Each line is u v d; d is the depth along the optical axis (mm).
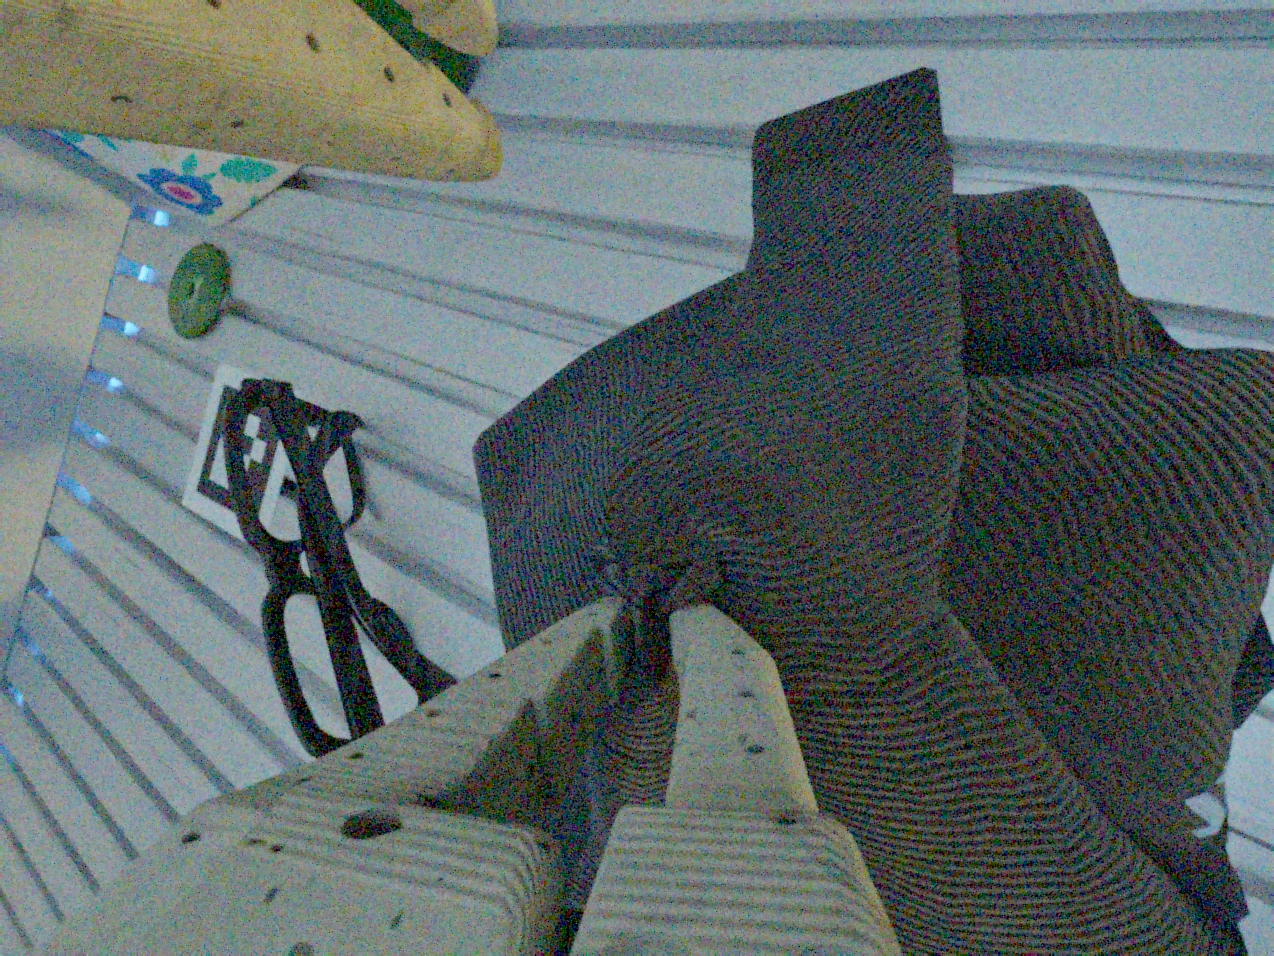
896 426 109
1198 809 111
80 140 279
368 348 290
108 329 388
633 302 211
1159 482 98
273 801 63
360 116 68
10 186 342
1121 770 110
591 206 223
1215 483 96
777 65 195
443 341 251
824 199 173
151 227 373
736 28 208
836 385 117
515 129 260
